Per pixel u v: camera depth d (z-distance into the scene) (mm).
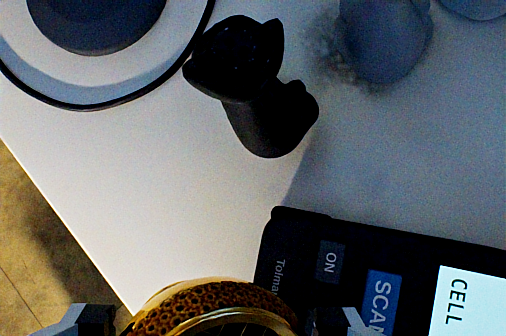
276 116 230
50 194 298
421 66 269
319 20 281
